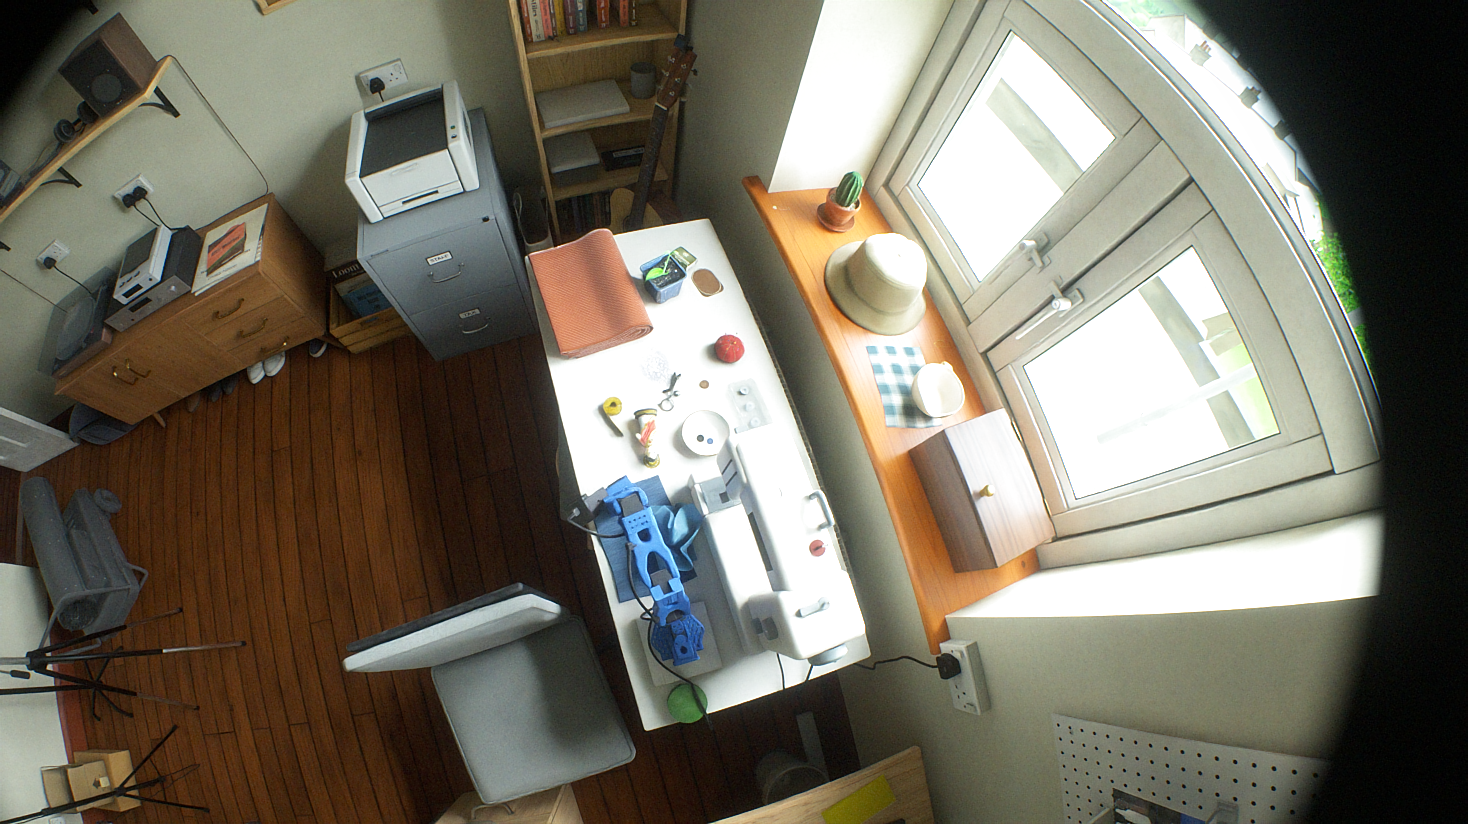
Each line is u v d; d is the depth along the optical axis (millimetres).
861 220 1078
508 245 1419
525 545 1769
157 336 1306
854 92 796
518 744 1192
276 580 1725
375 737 1599
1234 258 329
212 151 1102
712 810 1556
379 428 1870
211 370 1631
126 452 1854
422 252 1321
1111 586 554
